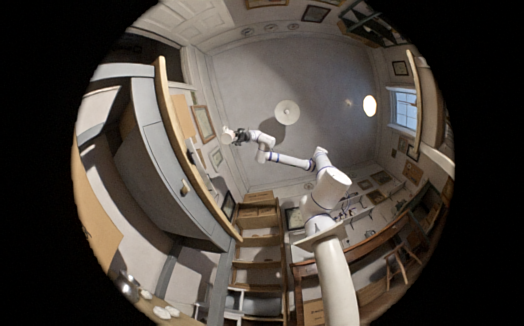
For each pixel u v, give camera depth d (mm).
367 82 1573
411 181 1058
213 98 1874
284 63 1669
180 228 432
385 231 601
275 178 2891
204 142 1407
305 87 1885
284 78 1826
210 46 1264
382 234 600
